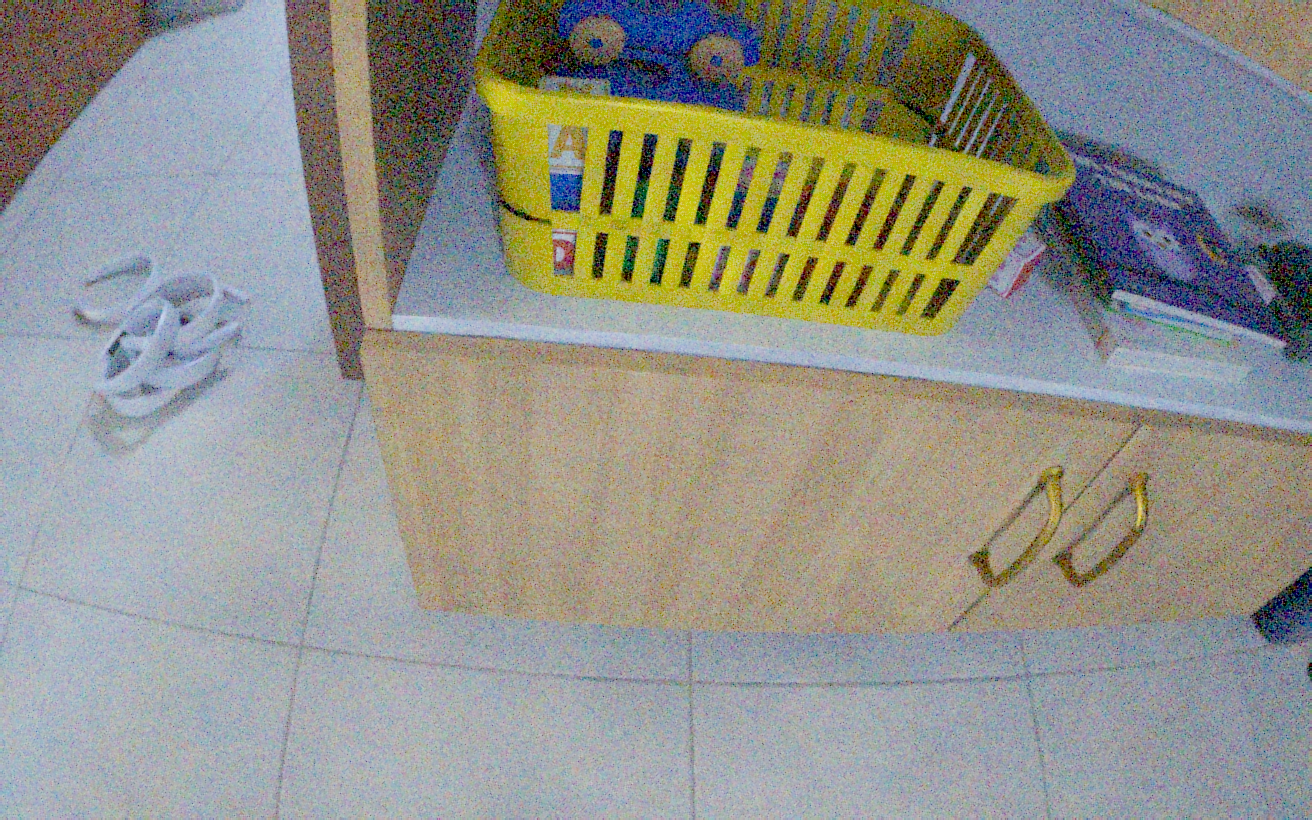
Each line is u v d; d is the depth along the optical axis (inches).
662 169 15.56
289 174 47.36
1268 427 21.32
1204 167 26.26
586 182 15.85
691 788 28.37
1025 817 28.63
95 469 32.08
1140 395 20.27
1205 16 10.34
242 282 40.87
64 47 44.94
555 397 19.06
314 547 32.09
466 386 18.71
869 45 23.82
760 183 15.83
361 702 28.38
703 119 14.22
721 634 32.63
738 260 17.75
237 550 31.26
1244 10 10.01
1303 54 10.36
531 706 29.54
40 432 32.57
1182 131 25.05
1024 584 27.88
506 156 15.65
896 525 23.98
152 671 27.04
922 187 15.70
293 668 28.64
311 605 30.46
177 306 37.89
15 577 27.65
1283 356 23.51
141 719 25.66
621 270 18.06
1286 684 33.72
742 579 26.60
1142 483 22.01
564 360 18.30
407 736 27.91
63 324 37.07
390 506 33.96
